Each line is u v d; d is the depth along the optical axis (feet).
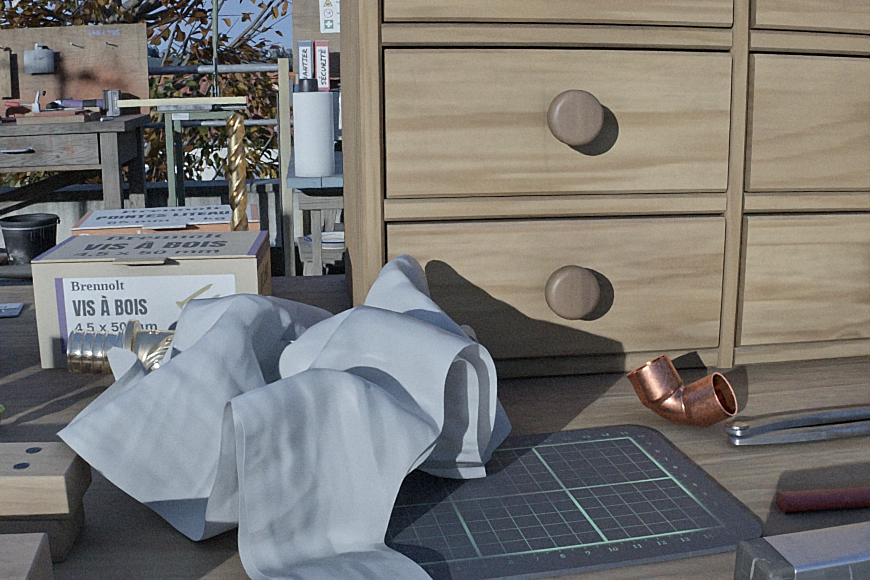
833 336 1.932
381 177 1.744
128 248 1.997
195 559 1.166
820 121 1.828
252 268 1.928
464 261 1.786
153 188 14.871
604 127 1.770
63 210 14.780
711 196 1.841
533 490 1.349
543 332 1.837
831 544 0.916
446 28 1.700
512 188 1.769
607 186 1.794
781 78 1.798
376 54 1.693
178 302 1.929
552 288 1.726
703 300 1.871
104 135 12.403
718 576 1.116
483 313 1.812
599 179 1.789
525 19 1.710
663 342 1.878
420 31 1.695
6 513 1.122
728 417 1.561
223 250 1.966
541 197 1.796
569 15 1.716
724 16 1.757
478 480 1.385
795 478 1.385
